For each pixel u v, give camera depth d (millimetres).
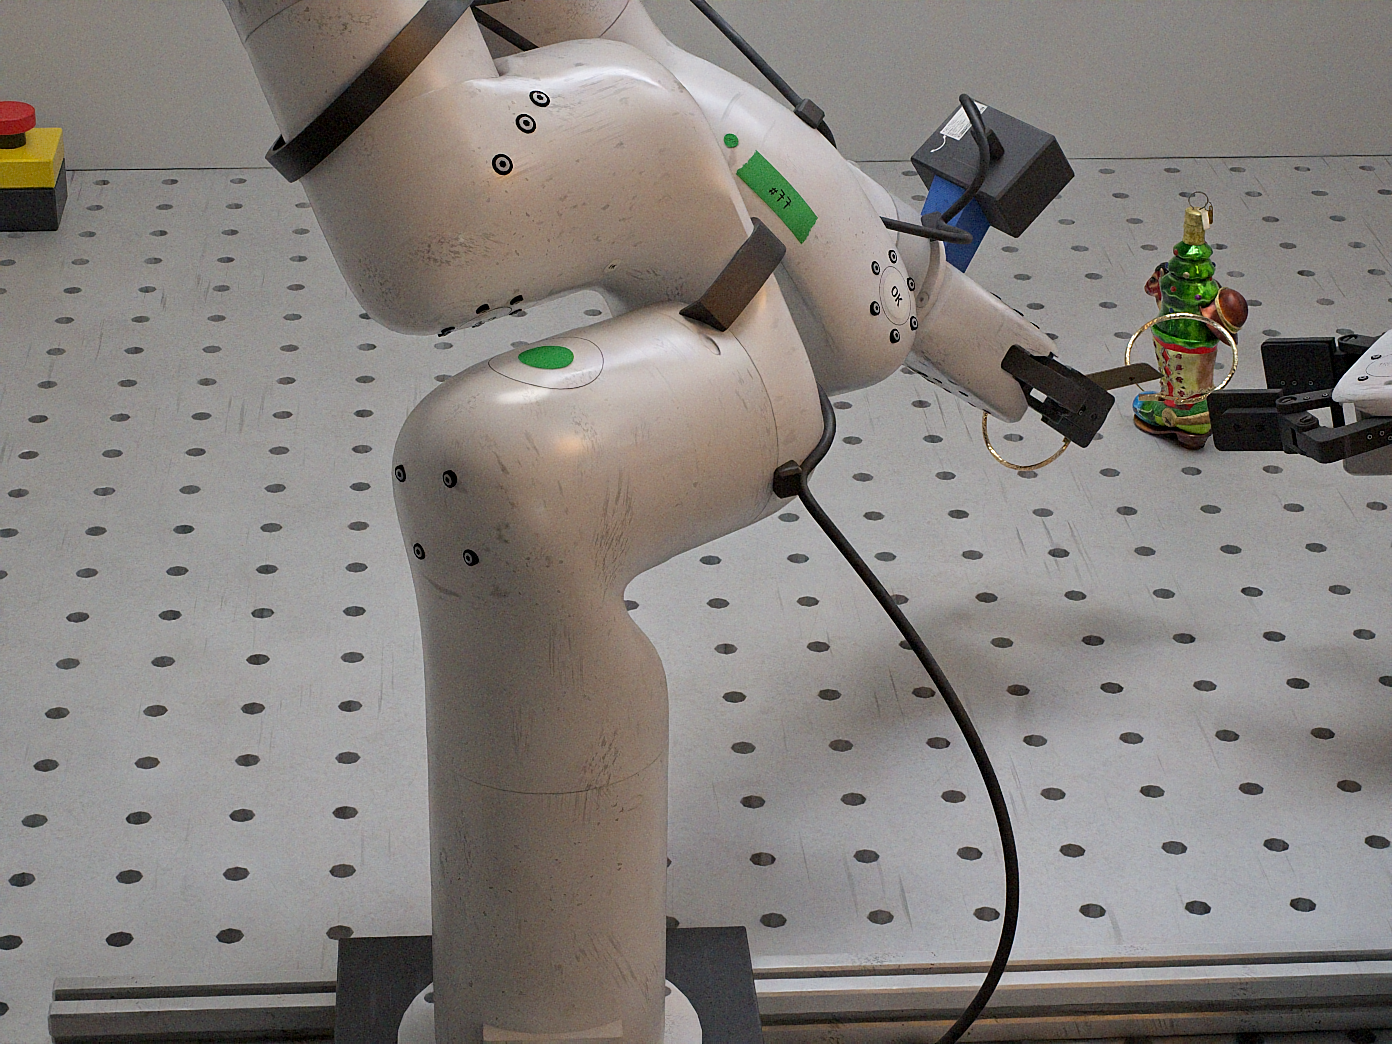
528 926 1206
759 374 1180
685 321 1184
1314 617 1719
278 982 1343
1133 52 2337
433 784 1212
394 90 1129
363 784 1547
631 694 1176
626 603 1726
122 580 1736
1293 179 2340
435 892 1236
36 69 2279
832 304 1370
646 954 1238
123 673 1643
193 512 1813
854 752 1582
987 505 1838
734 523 1195
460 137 1135
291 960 1411
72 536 1783
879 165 2353
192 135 2311
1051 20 2321
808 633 1694
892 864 1490
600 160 1165
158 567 1751
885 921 1457
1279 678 1657
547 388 1132
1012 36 2324
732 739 1592
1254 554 1786
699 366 1167
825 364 1390
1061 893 1469
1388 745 1597
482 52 1160
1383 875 1488
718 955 1356
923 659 1166
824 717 1613
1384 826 1527
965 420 1944
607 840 1196
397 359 2015
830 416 1212
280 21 1140
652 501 1145
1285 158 2381
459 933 1225
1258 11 2330
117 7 2263
